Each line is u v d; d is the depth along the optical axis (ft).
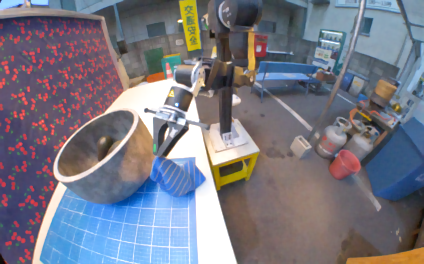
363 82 7.176
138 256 0.575
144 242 0.670
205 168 1.262
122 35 9.695
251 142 2.617
